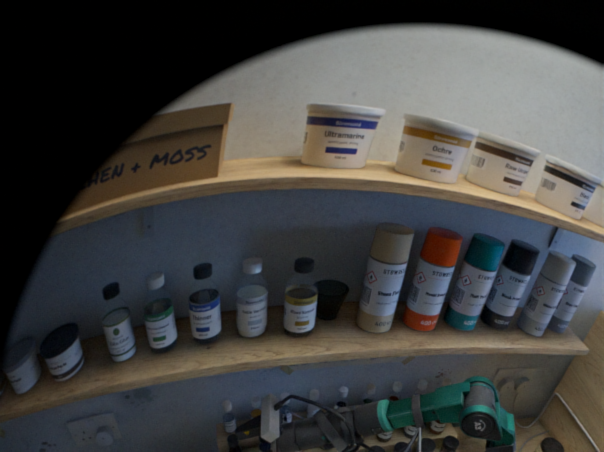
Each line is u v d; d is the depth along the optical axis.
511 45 0.340
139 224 0.412
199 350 0.548
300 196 0.516
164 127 0.219
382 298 0.617
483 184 0.498
